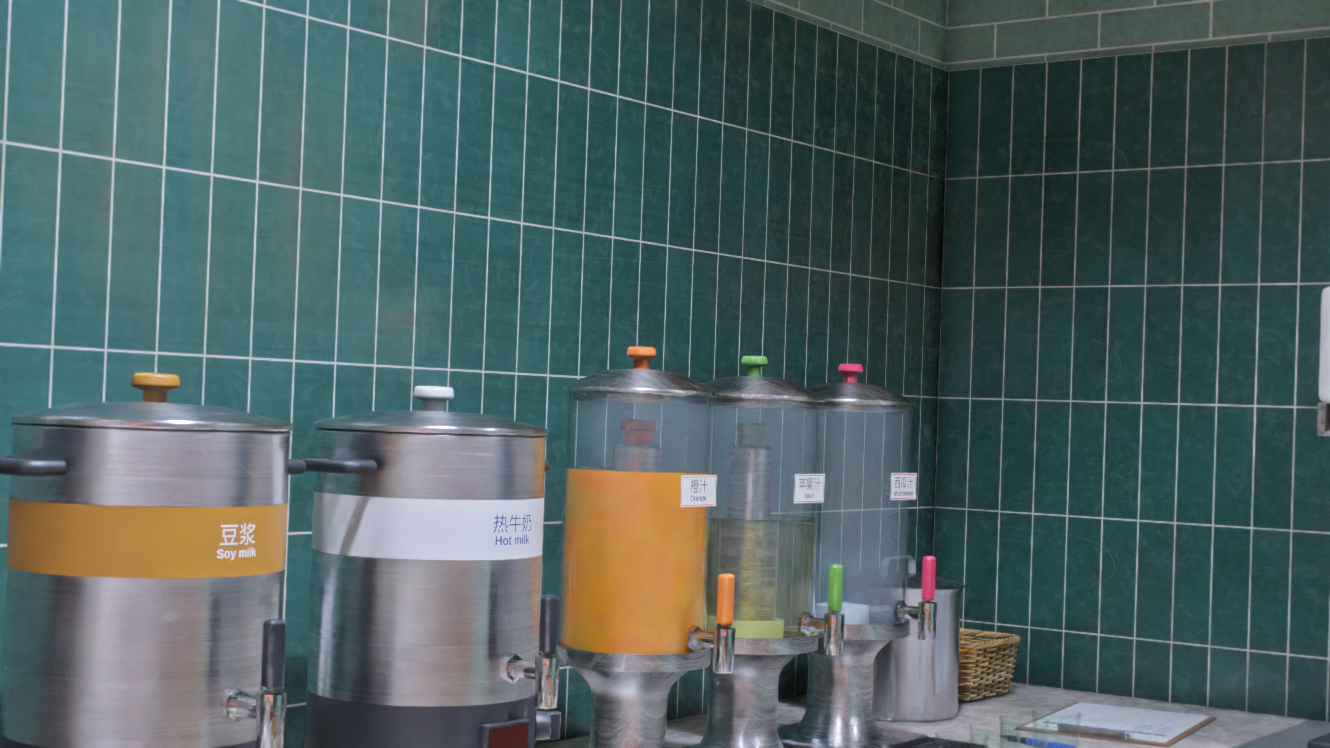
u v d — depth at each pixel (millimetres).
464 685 1859
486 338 2424
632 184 2668
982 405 3352
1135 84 3201
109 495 1560
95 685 1557
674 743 2569
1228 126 3102
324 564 1894
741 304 2895
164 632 1567
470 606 1862
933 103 3380
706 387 2187
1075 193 3260
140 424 1560
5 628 1623
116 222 1958
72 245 1915
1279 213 3046
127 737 1558
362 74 2239
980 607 3339
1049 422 3273
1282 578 3021
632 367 2675
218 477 1592
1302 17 3043
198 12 2040
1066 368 3258
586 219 2586
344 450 1877
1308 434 3005
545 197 2515
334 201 2206
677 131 2753
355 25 2228
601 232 2613
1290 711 3006
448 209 2363
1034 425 3290
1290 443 3022
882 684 2819
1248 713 3029
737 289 2886
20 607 1591
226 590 1599
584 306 2585
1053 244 3281
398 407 2297
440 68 2347
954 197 3400
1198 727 2849
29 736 1576
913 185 3326
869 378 3214
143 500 1562
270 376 2131
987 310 3353
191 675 1578
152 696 1563
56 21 1895
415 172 2314
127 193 1968
